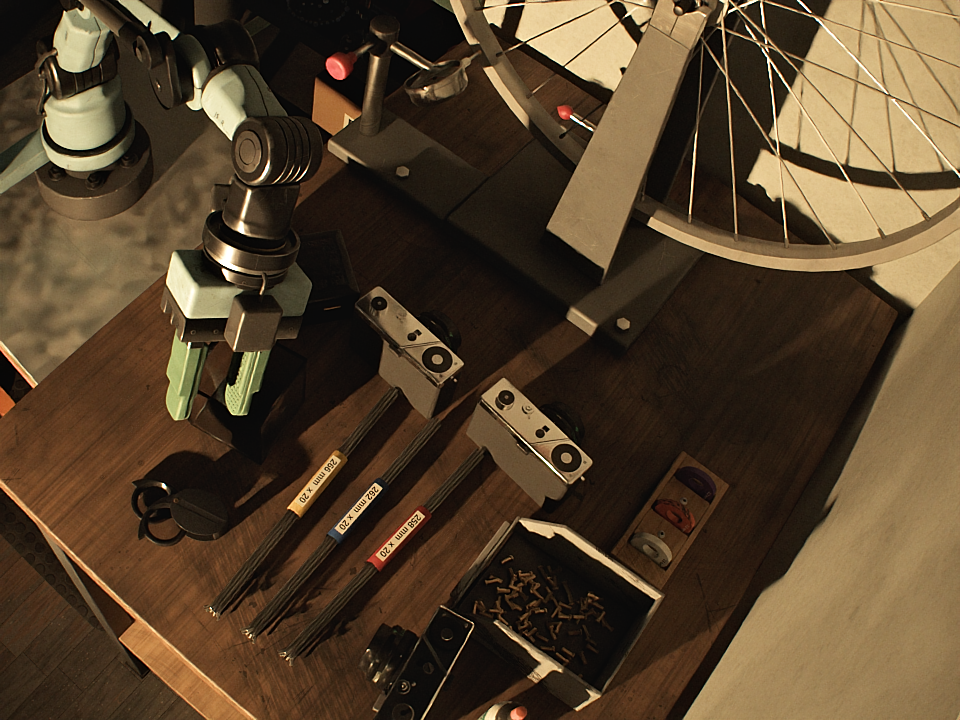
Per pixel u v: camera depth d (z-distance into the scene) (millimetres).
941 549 506
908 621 482
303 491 825
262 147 610
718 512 903
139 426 842
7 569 1571
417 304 959
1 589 1551
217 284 650
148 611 762
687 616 845
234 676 750
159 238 1172
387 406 886
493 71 937
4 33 2200
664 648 826
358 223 996
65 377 851
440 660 718
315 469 854
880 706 437
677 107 905
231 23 655
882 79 914
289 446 860
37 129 1116
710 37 825
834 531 774
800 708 547
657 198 1004
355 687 764
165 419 850
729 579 870
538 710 780
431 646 722
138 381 863
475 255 1002
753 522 904
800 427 969
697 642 834
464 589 790
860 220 1054
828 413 985
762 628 776
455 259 995
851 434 976
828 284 1077
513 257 982
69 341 1079
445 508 857
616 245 927
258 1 1697
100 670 1520
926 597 480
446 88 870
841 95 960
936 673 402
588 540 866
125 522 796
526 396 929
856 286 1084
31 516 794
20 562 1582
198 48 637
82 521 788
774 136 1054
